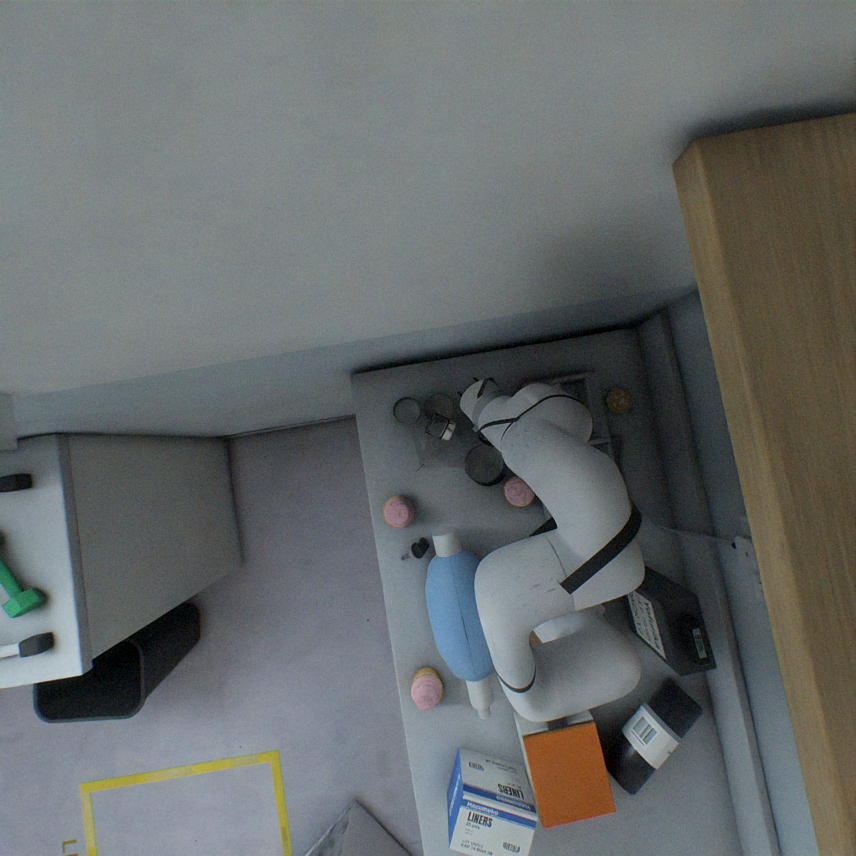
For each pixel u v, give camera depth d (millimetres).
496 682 732
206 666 1611
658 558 744
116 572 1009
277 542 1639
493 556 388
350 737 1589
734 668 654
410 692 732
